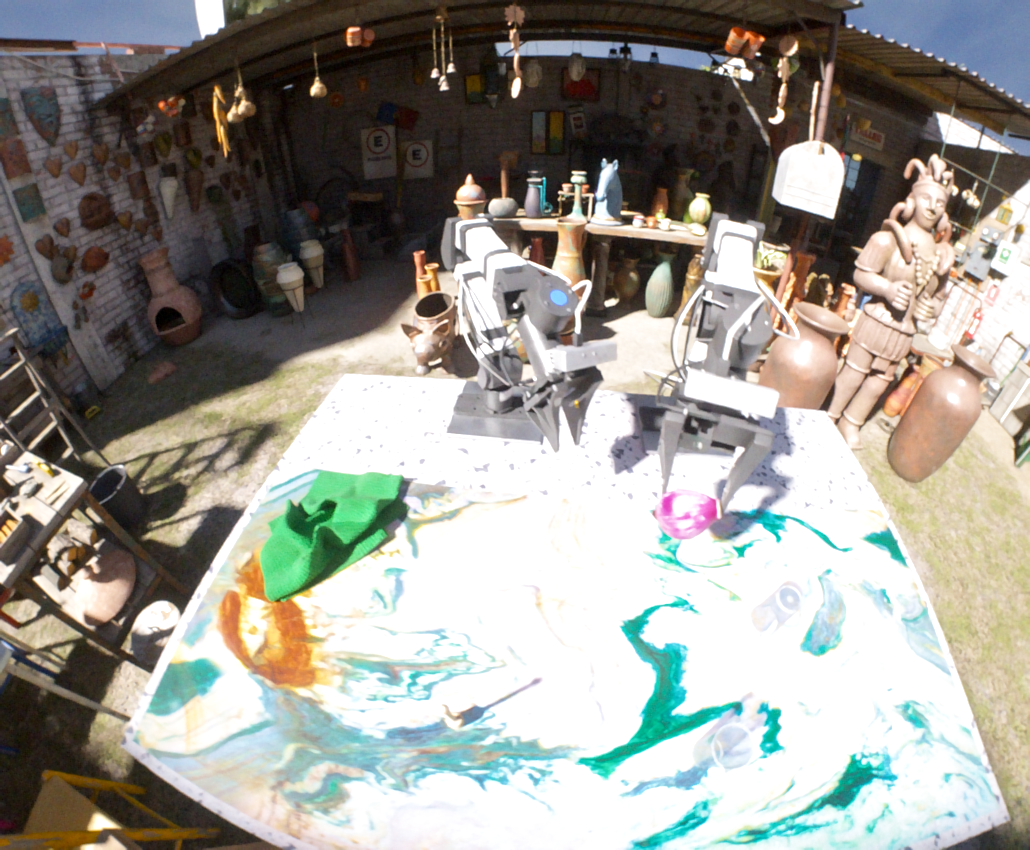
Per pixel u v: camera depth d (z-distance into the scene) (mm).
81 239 2150
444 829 290
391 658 457
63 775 415
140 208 2731
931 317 1329
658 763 340
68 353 2253
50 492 764
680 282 3950
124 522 1506
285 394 2509
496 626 498
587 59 3706
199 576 1405
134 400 2533
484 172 4913
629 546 593
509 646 475
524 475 722
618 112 4084
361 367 2743
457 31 3022
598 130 4162
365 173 4985
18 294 1630
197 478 1877
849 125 3326
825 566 521
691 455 743
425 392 932
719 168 4049
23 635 917
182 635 439
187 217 3407
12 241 1476
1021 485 1495
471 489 695
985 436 1963
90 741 701
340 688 418
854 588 478
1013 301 2096
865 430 2105
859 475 674
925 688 313
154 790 667
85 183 2003
